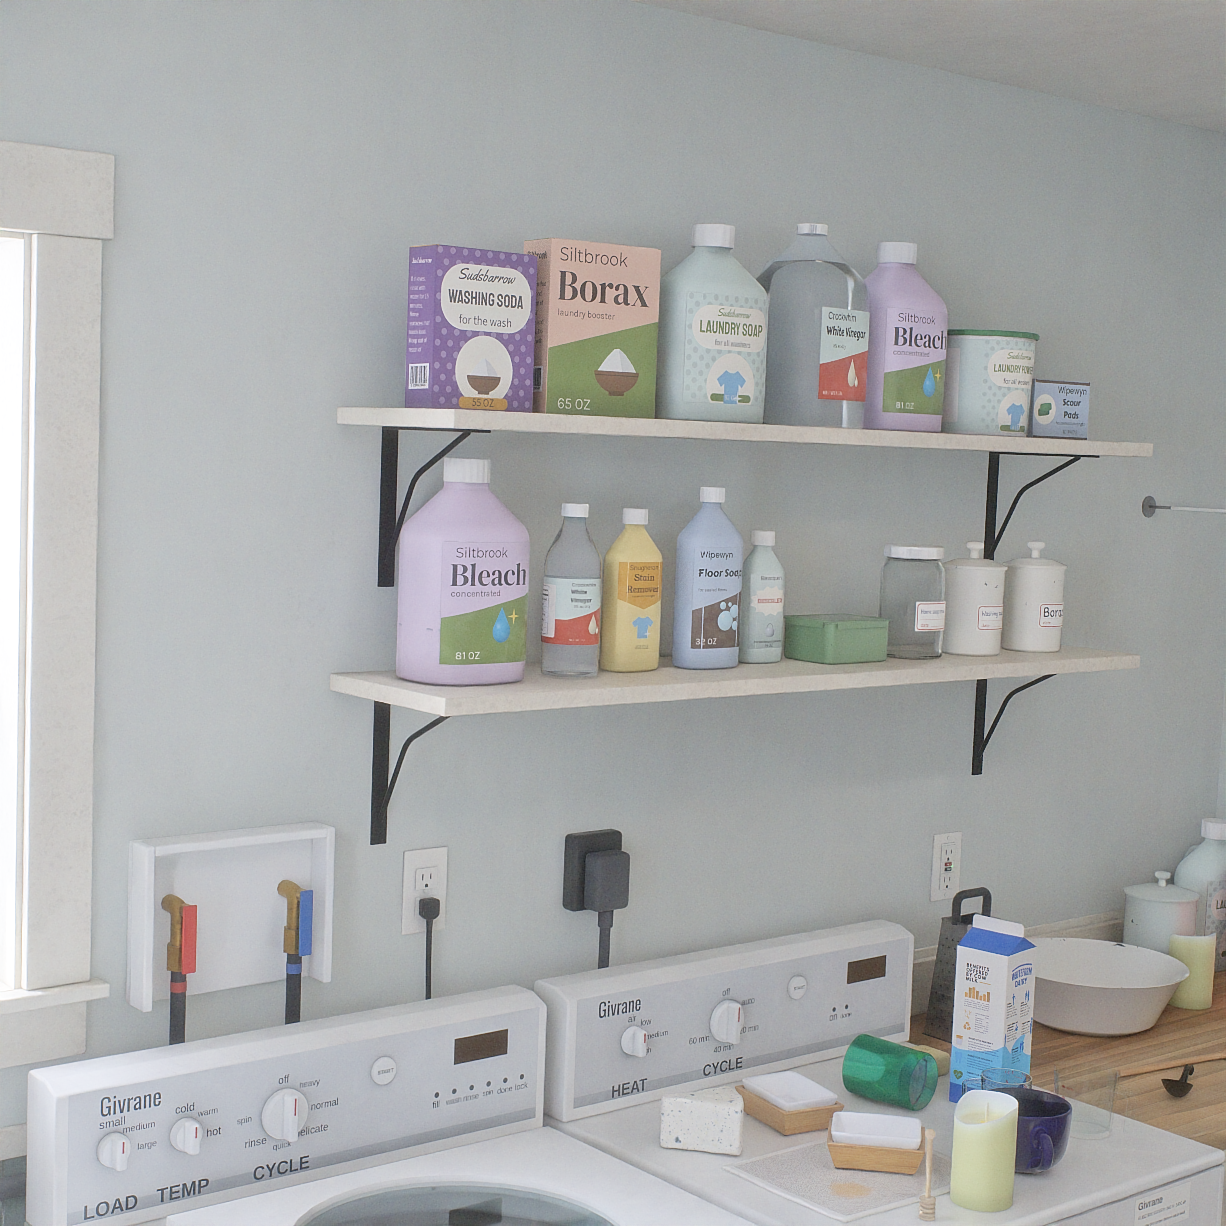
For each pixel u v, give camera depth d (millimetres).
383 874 2625
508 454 2693
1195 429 3688
